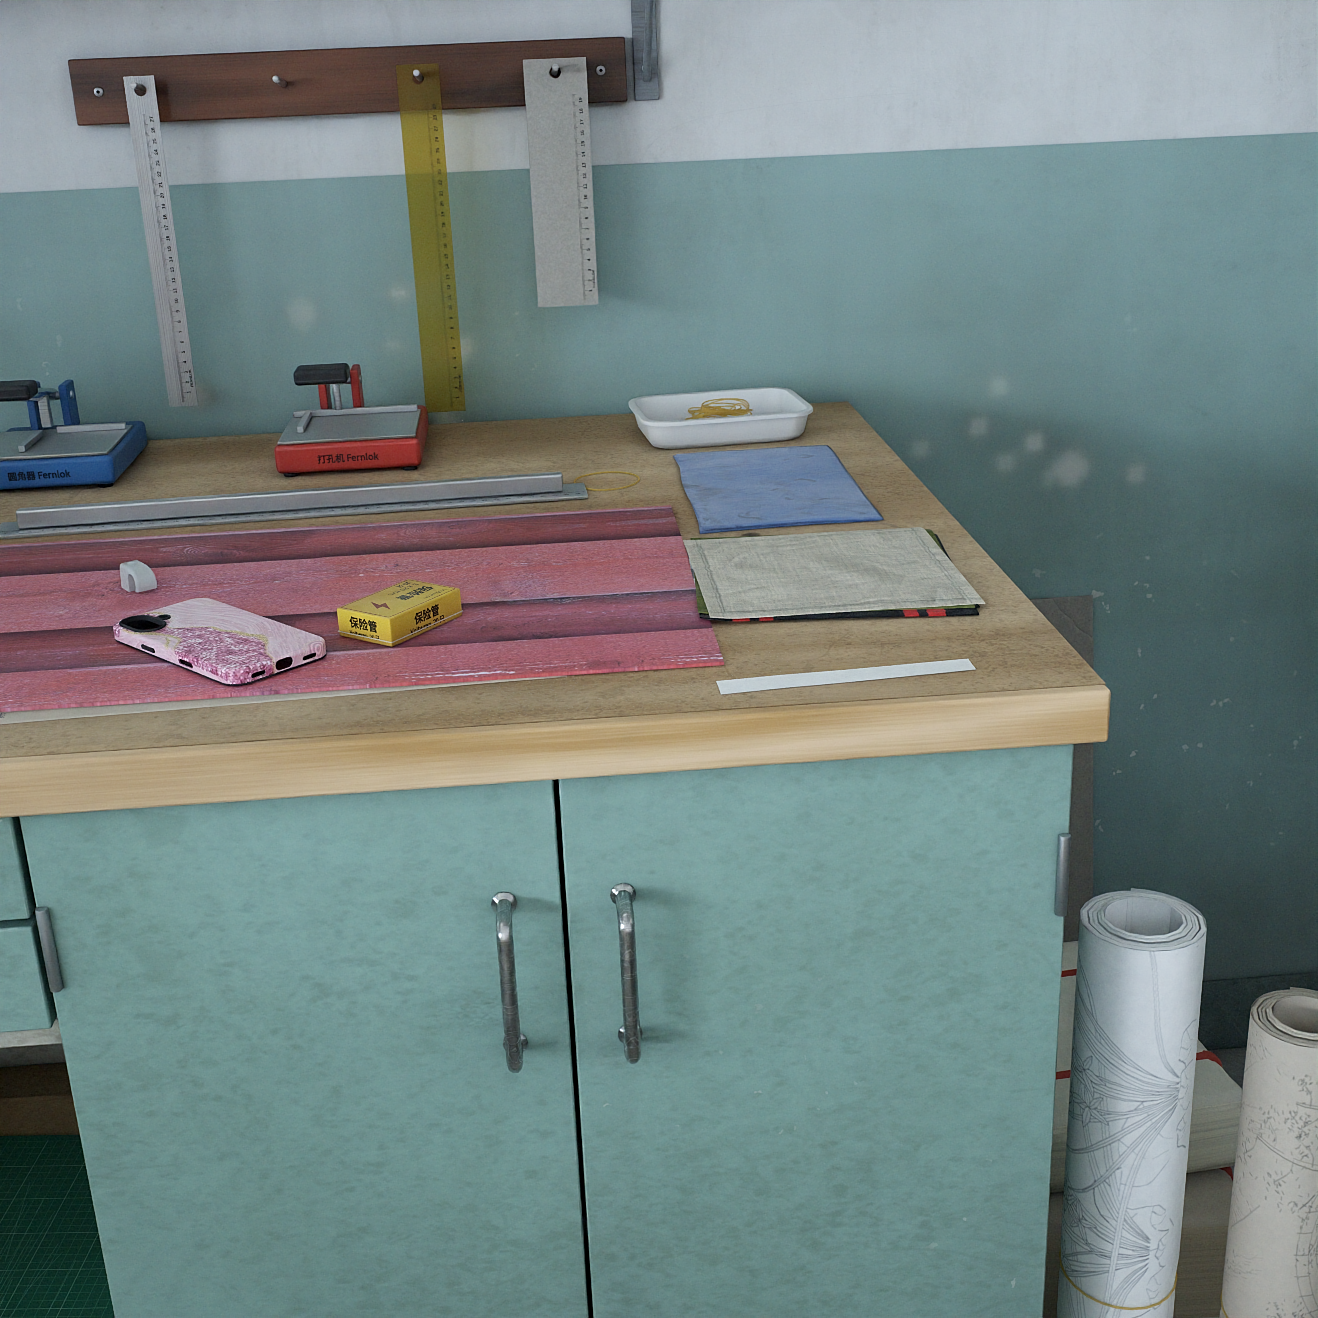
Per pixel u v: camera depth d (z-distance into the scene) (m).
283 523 1.415
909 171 1.713
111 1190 1.082
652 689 1.028
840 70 1.674
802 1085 1.096
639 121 1.676
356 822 1.005
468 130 1.666
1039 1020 1.094
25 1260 1.534
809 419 1.706
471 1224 1.114
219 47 1.621
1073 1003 1.629
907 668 1.043
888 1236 1.145
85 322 1.699
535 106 1.616
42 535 1.405
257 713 1.017
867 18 1.659
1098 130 1.715
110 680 1.071
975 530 1.854
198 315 1.706
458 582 1.235
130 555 1.333
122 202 1.662
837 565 1.231
